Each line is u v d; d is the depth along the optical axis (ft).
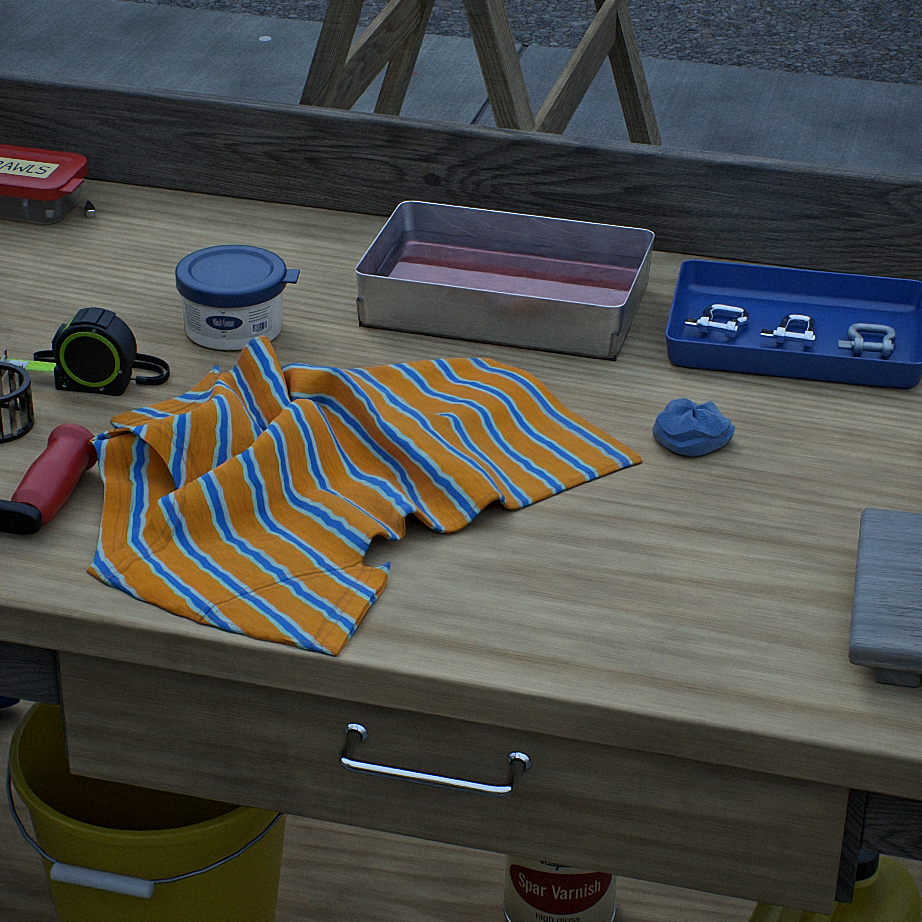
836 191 6.554
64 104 7.079
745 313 6.358
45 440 5.771
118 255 6.723
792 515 5.511
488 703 4.915
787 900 5.070
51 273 6.611
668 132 14.358
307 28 15.915
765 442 5.818
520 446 5.750
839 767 4.756
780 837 4.982
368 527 5.289
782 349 6.251
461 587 5.216
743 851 5.030
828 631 5.086
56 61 15.274
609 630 5.076
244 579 5.206
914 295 6.452
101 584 5.205
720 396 6.027
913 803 4.917
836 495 5.596
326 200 7.010
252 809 6.235
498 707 4.914
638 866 5.133
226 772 5.317
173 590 5.146
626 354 6.227
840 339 6.308
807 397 6.029
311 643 4.990
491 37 11.192
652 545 5.384
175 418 5.521
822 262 6.681
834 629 5.093
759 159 6.606
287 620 5.053
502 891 7.097
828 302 6.498
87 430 5.572
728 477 5.663
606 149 6.676
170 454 5.498
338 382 5.720
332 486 5.561
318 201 7.019
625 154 6.667
